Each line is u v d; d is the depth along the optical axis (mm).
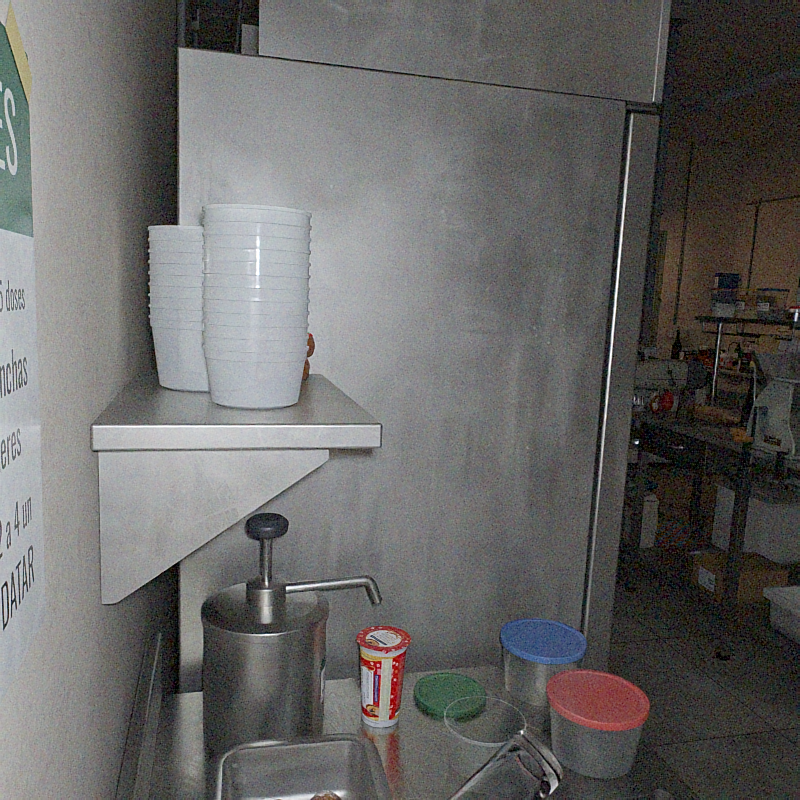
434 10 957
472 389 1056
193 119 907
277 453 622
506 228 1030
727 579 2879
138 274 896
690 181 6641
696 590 3082
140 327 923
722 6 3594
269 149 935
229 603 863
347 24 933
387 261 996
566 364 1087
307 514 1025
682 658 2915
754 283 6617
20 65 344
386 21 945
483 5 972
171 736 881
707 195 6706
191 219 925
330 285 982
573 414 1103
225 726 831
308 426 586
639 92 1046
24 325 355
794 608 2592
